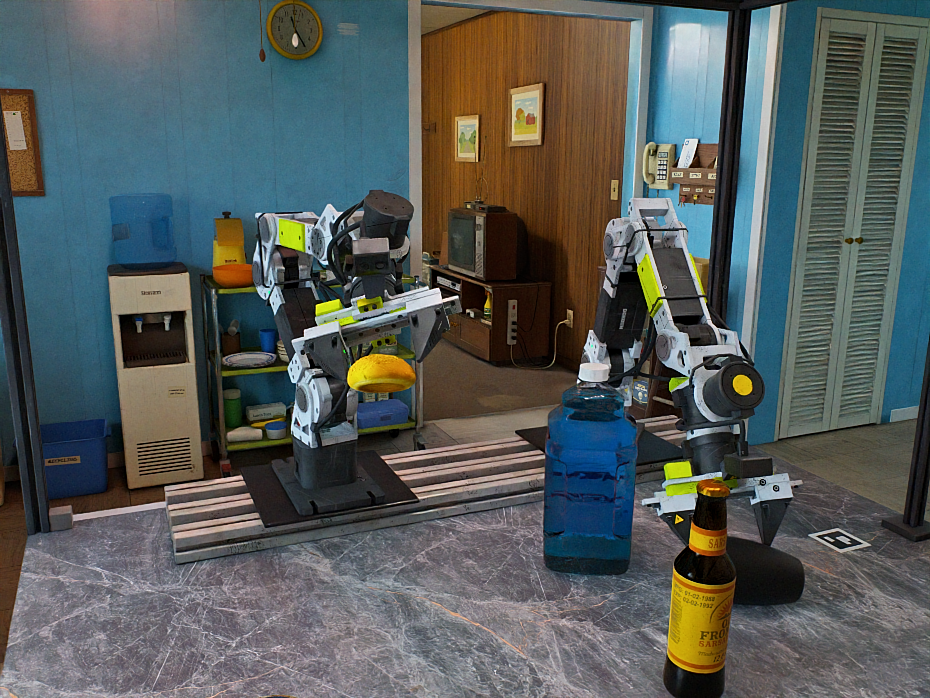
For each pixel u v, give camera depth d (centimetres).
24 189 336.2
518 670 89.4
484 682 87.3
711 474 104.7
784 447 406.8
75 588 105.5
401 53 386.9
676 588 82.8
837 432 429.4
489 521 125.6
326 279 371.1
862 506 132.0
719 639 82.2
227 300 379.4
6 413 352.4
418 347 92.0
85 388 363.0
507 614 100.3
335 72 376.7
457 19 654.1
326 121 379.8
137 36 341.4
